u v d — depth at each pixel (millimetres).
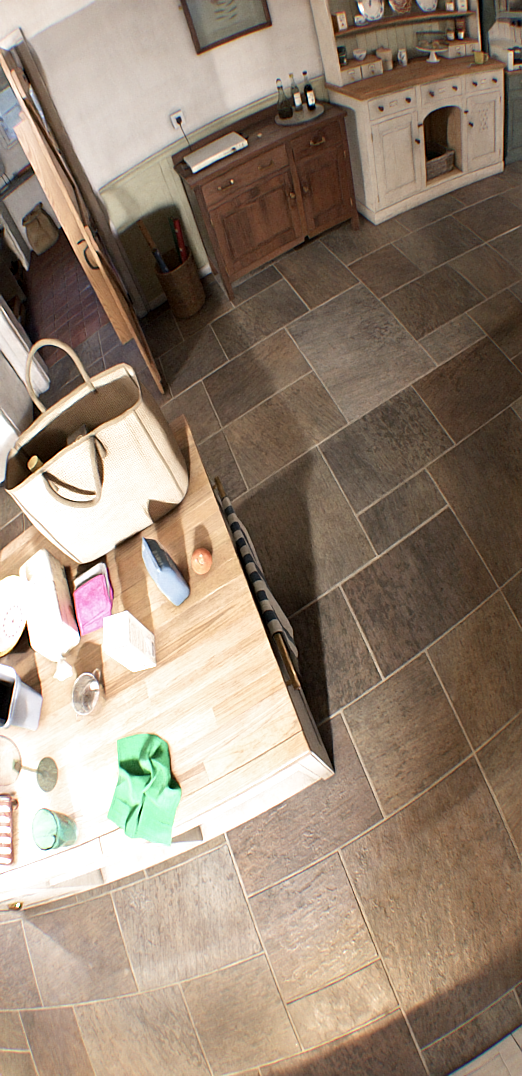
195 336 2997
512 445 1945
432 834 1395
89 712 973
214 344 2895
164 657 1036
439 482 1995
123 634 930
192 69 2237
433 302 2496
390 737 1608
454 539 1859
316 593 1963
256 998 1290
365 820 1501
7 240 4433
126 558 1193
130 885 1625
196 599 1076
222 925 1462
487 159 2858
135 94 2221
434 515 1940
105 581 1151
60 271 4354
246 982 1331
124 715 1001
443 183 2919
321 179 2667
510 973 1037
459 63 2314
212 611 1050
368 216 3034
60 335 3669
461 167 2902
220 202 2542
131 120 2329
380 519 2015
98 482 943
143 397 978
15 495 957
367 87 2316
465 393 2153
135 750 954
